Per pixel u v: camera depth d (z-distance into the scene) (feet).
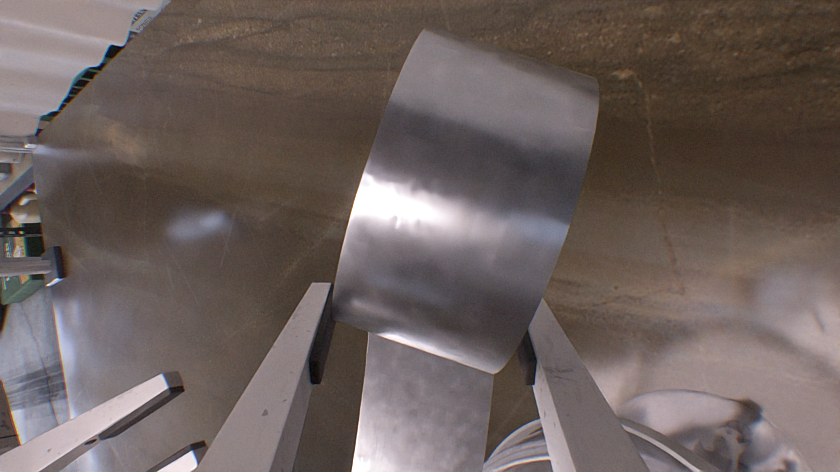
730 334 1.320
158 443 2.842
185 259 2.640
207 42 2.490
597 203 1.498
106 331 3.129
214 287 2.512
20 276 9.060
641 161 1.428
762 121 1.268
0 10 2.461
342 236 2.043
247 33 2.326
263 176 2.291
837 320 1.196
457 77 0.373
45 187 3.560
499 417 1.690
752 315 1.292
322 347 0.404
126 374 3.011
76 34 2.742
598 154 1.492
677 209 1.381
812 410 1.227
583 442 0.306
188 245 2.622
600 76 1.482
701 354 1.358
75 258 3.331
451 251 0.359
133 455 3.000
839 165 1.186
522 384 1.642
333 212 2.066
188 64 2.581
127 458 3.040
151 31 2.762
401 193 0.355
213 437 2.556
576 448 0.302
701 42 1.336
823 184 1.204
